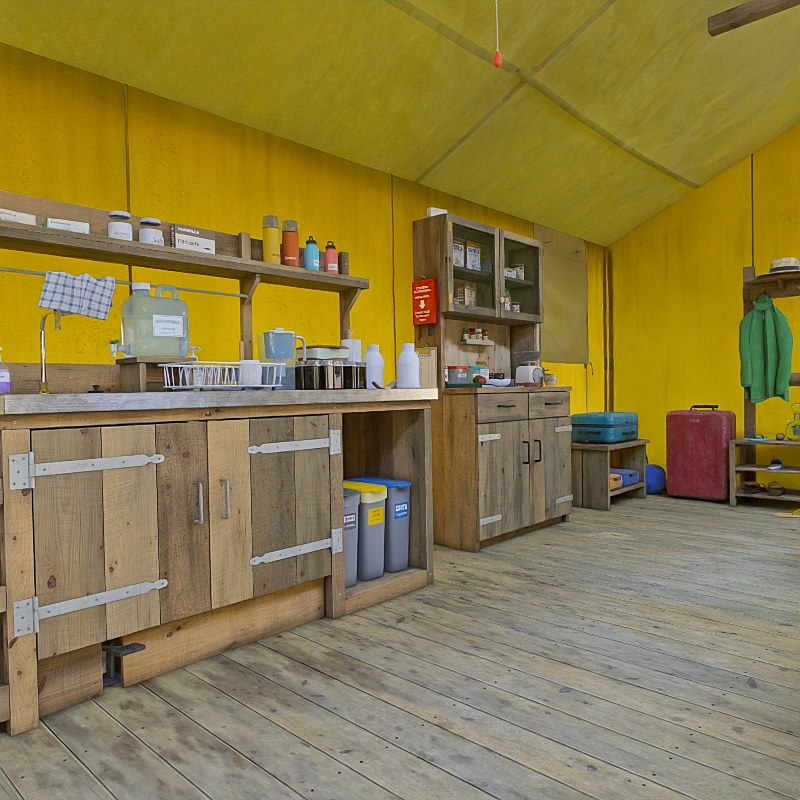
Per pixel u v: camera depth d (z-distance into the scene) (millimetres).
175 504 1944
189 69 2504
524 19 2799
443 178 3768
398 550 2783
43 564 1675
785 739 1545
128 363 2231
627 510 4431
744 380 4626
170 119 2618
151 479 1889
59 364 2219
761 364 4583
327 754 1522
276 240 2734
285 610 2306
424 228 3549
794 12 3305
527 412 3682
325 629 2314
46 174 2276
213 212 2758
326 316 3225
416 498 2858
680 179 4724
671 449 4840
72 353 2340
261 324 2939
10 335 2191
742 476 4682
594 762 1465
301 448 2291
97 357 2407
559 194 4375
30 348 2238
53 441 1692
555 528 3906
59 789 1400
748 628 2260
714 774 1412
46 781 1430
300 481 2293
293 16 2411
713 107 3898
